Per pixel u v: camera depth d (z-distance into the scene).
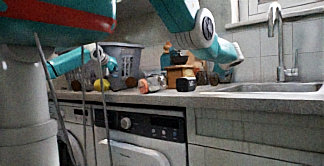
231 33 1.257
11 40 0.372
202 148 0.776
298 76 1.073
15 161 0.437
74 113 1.299
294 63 1.017
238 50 0.748
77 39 0.419
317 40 1.012
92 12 0.390
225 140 0.719
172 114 0.848
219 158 0.739
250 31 1.191
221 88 0.937
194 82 0.914
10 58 0.432
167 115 0.881
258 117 0.647
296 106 0.548
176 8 0.447
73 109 1.303
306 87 0.953
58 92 1.343
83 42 0.448
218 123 0.737
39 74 0.472
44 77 0.491
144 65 1.702
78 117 1.276
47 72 0.361
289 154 0.605
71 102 1.330
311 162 0.575
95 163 1.225
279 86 1.019
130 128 1.004
